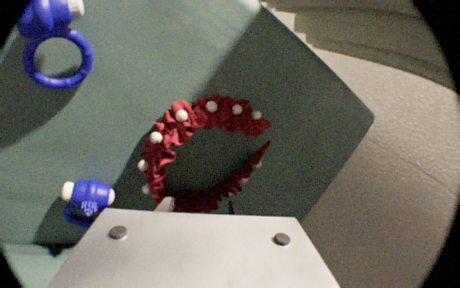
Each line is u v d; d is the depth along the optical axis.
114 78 0.158
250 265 0.064
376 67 0.445
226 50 0.187
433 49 0.237
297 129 0.289
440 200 0.310
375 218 0.395
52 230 0.199
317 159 0.356
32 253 0.184
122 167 0.201
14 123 0.138
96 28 0.135
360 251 0.402
